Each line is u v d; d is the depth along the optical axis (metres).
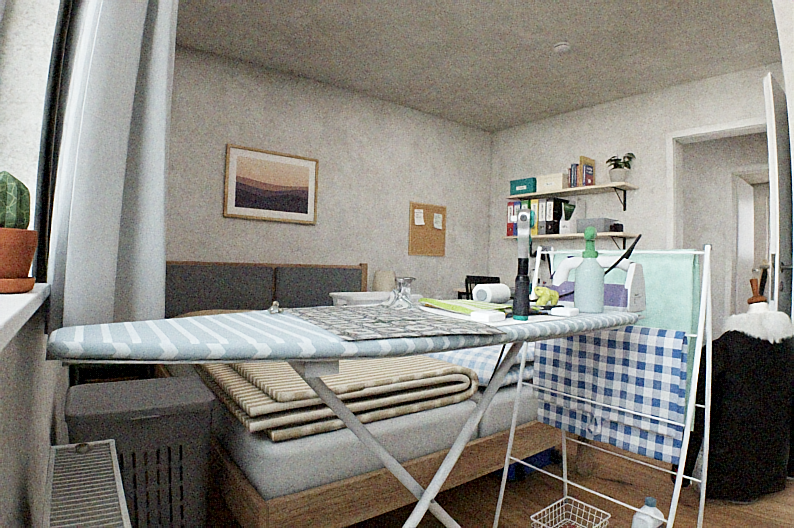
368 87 3.573
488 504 1.712
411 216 4.029
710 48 2.548
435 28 2.612
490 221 4.664
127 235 0.725
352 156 3.662
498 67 3.111
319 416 1.175
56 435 1.166
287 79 3.313
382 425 1.286
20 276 0.499
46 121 0.740
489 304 0.912
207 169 2.974
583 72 3.098
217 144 3.011
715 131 2.936
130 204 0.730
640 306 1.041
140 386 1.255
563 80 3.265
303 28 2.651
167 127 0.772
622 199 3.515
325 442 1.163
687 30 2.379
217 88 3.003
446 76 3.308
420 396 1.385
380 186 3.834
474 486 1.863
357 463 1.215
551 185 3.814
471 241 4.519
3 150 0.643
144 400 1.135
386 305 0.911
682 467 1.065
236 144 3.090
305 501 1.084
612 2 2.199
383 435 1.268
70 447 0.582
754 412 1.565
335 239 3.570
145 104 0.742
